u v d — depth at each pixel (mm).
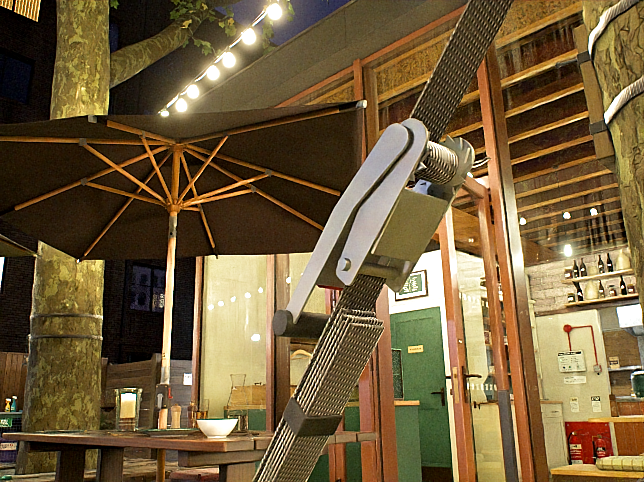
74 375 4481
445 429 6684
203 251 4017
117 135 2754
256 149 2885
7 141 2637
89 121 2123
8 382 10593
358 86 5464
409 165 378
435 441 6751
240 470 2160
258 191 3499
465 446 3172
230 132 2754
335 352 419
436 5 4830
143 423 10667
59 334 4507
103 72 5187
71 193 3258
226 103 6535
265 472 464
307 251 4001
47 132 2489
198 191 3536
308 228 3812
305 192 3243
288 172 3054
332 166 2730
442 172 398
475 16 377
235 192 3383
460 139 406
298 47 5811
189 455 2010
